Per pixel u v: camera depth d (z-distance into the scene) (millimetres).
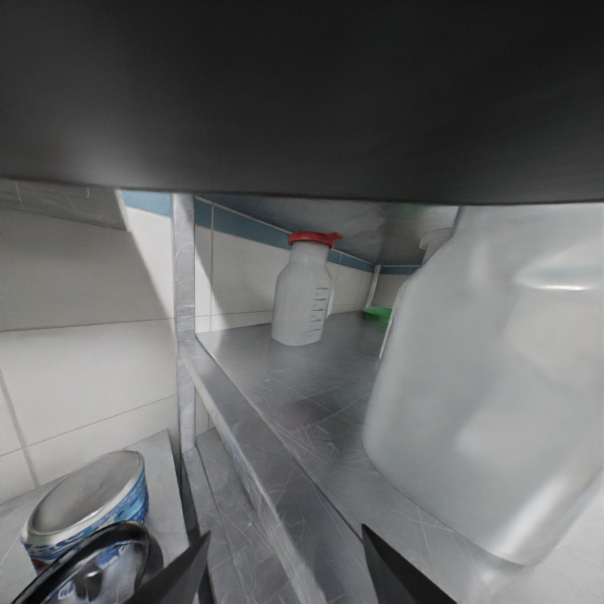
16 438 185
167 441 275
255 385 158
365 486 86
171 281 244
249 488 91
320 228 323
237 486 264
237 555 198
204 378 163
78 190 97
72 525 127
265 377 173
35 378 183
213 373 173
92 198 107
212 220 259
